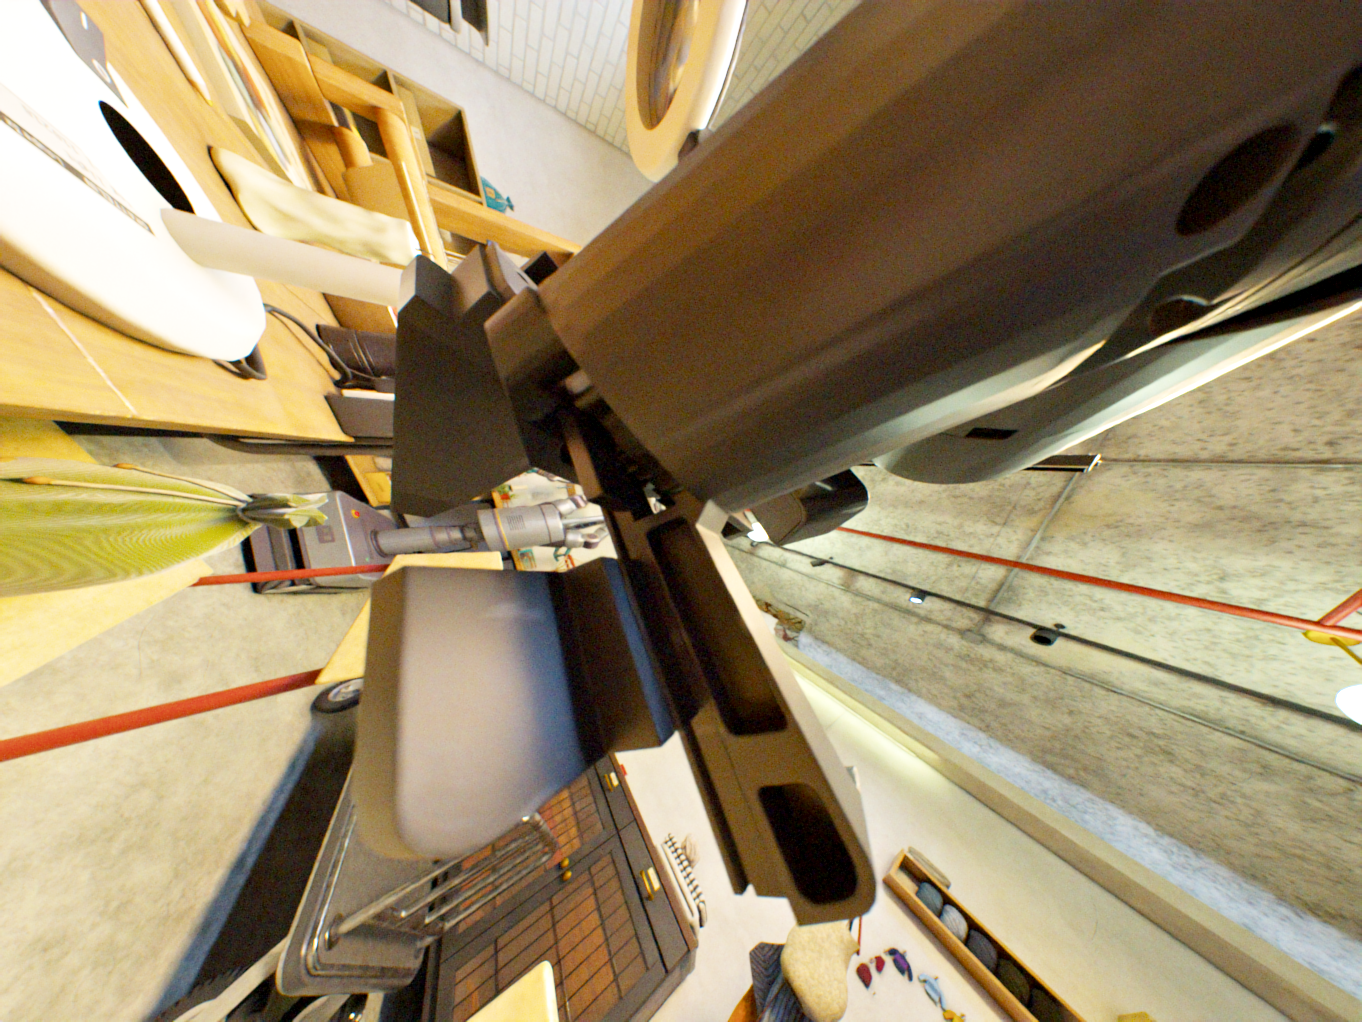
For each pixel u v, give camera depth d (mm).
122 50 165
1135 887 1459
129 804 616
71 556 230
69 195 90
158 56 194
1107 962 1355
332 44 1285
